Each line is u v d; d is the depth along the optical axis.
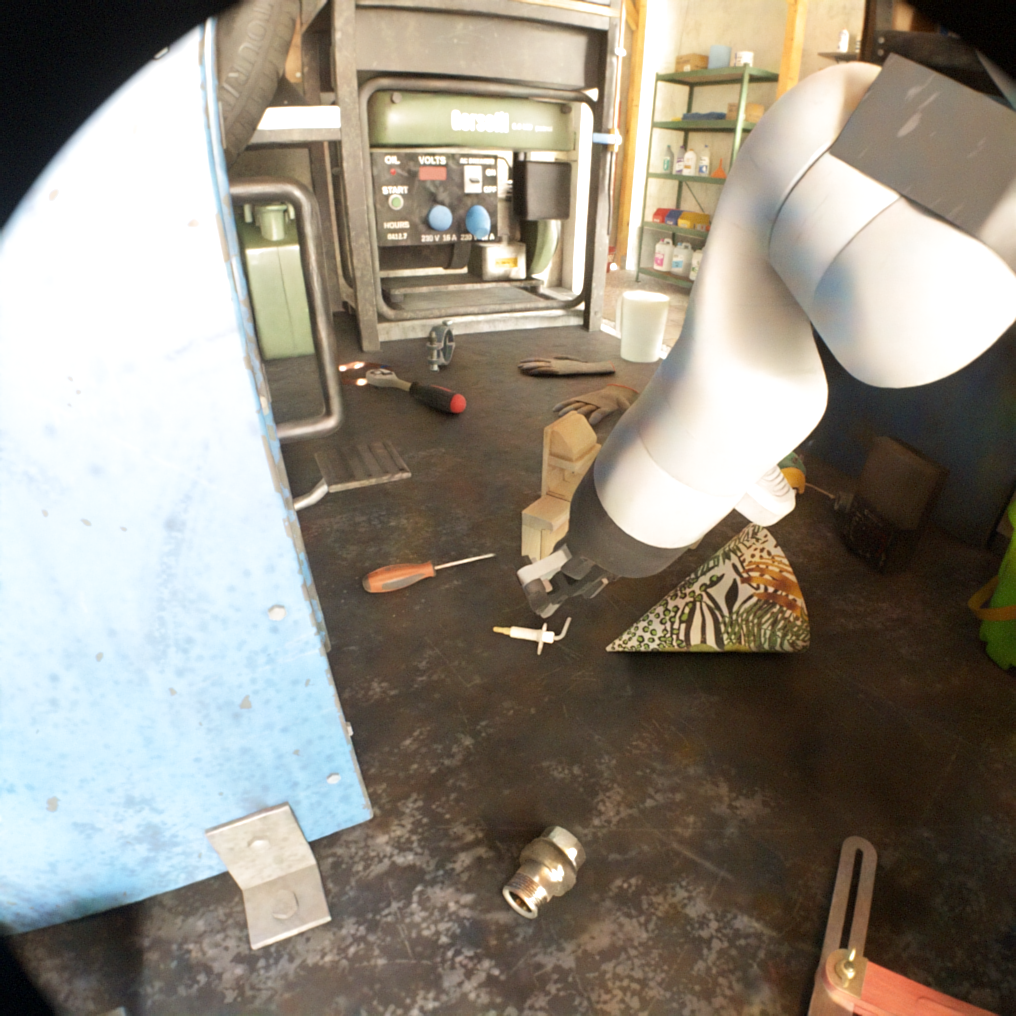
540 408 1.083
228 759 0.298
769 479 0.326
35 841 0.262
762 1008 0.321
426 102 1.161
